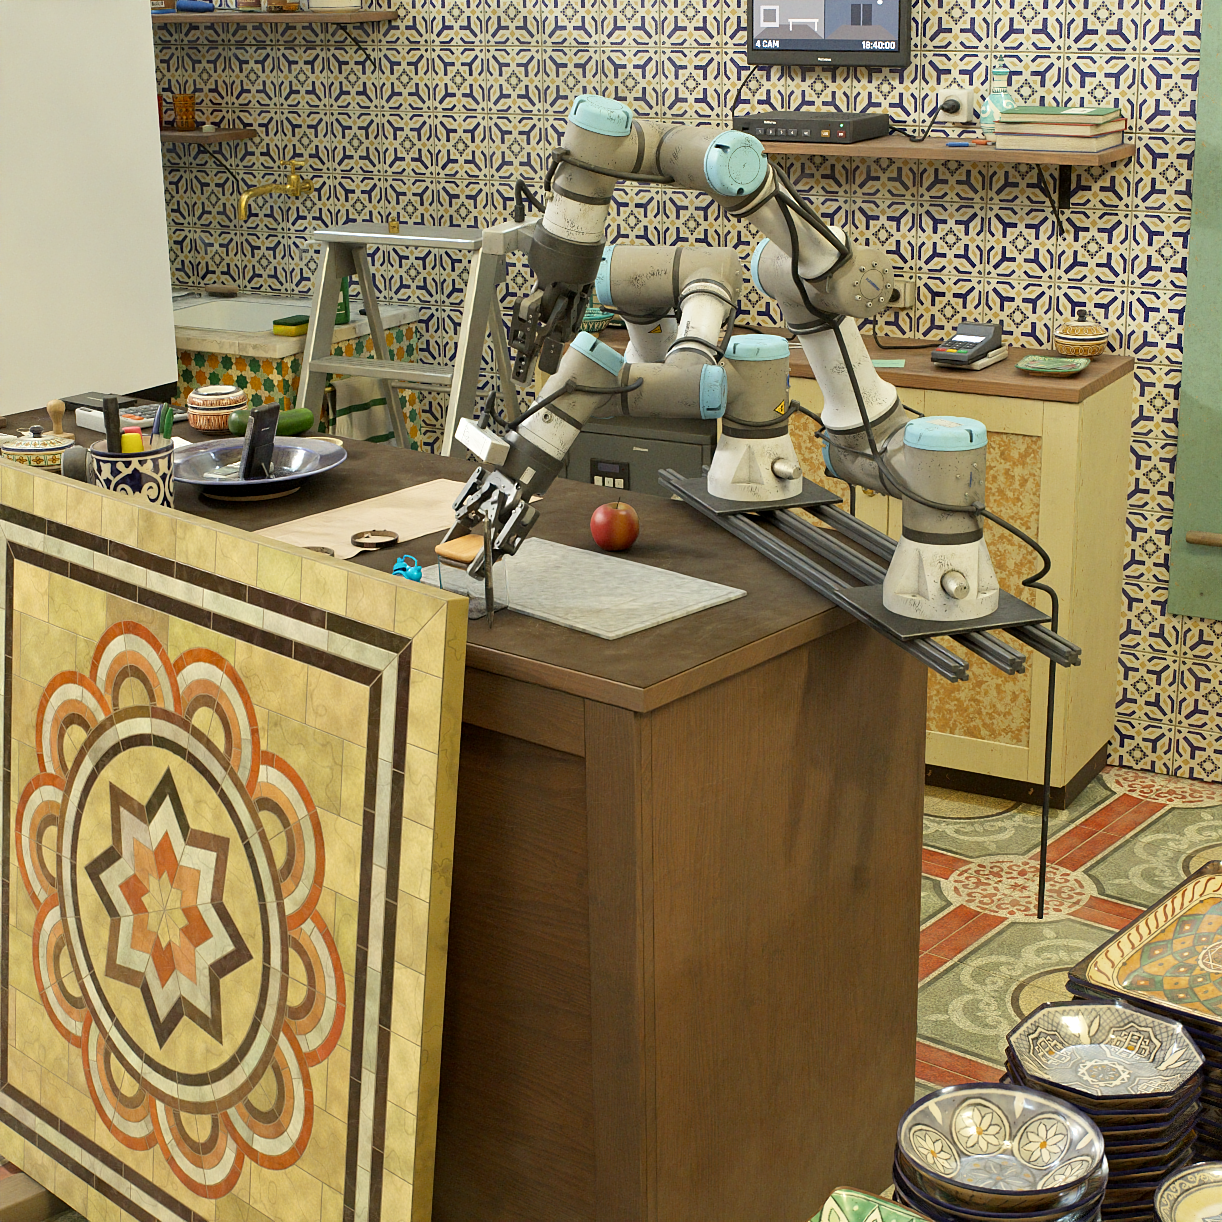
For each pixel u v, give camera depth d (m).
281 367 4.702
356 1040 2.399
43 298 4.338
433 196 4.992
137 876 2.694
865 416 2.331
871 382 2.367
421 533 2.796
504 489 2.425
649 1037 2.359
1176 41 4.042
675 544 2.729
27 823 2.880
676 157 2.131
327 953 2.422
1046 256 4.286
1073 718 4.216
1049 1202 1.547
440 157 4.953
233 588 2.482
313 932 2.437
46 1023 2.898
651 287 2.612
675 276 2.602
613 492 2.991
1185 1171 1.542
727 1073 2.496
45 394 4.381
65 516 2.732
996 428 4.076
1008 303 4.353
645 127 2.168
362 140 5.051
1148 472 4.300
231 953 2.560
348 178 5.101
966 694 4.270
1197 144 4.054
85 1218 2.962
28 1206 2.935
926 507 2.309
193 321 5.152
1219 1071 1.754
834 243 2.167
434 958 2.303
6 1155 3.020
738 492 2.827
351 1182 2.433
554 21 4.706
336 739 2.370
